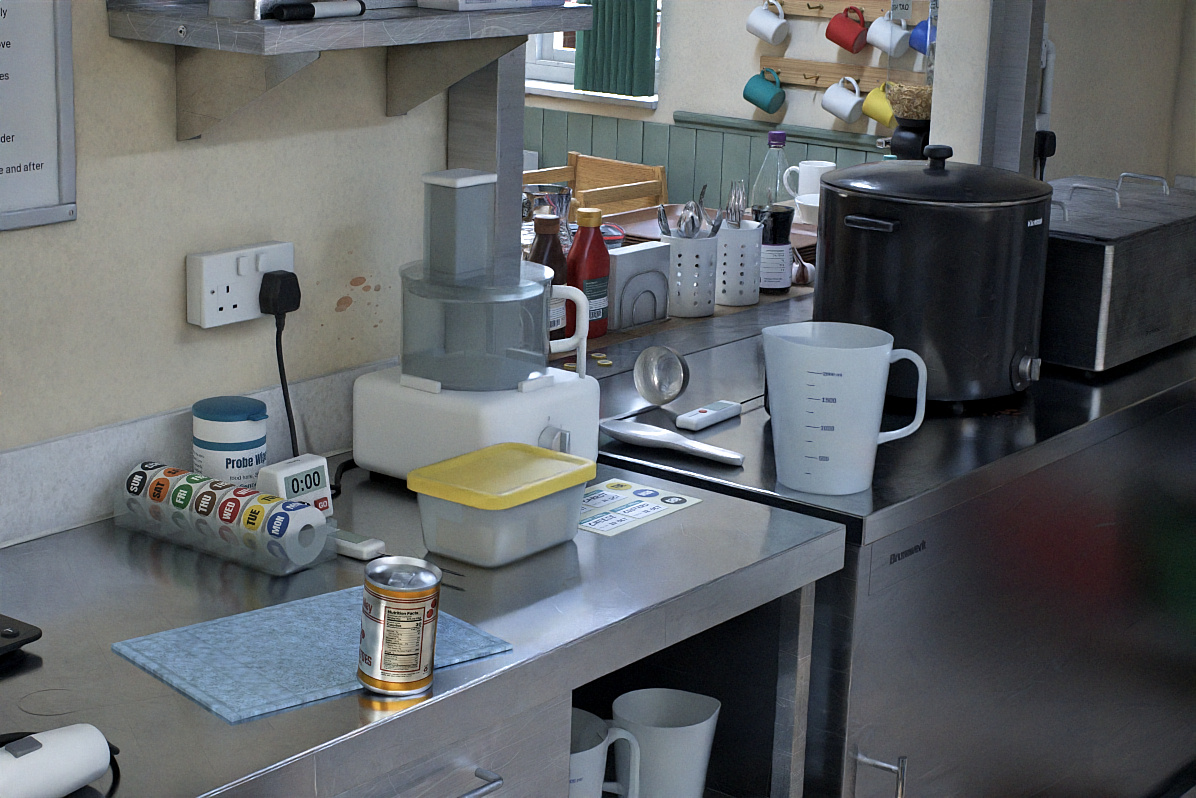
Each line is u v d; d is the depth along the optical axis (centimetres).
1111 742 345.1
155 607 224.5
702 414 299.8
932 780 291.9
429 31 245.4
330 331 277.7
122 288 249.5
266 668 208.3
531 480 242.4
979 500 287.0
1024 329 316.3
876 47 585.9
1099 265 329.6
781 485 274.0
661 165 646.6
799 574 252.6
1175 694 363.6
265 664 209.3
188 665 208.4
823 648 269.8
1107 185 381.2
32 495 243.5
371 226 280.2
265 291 261.2
